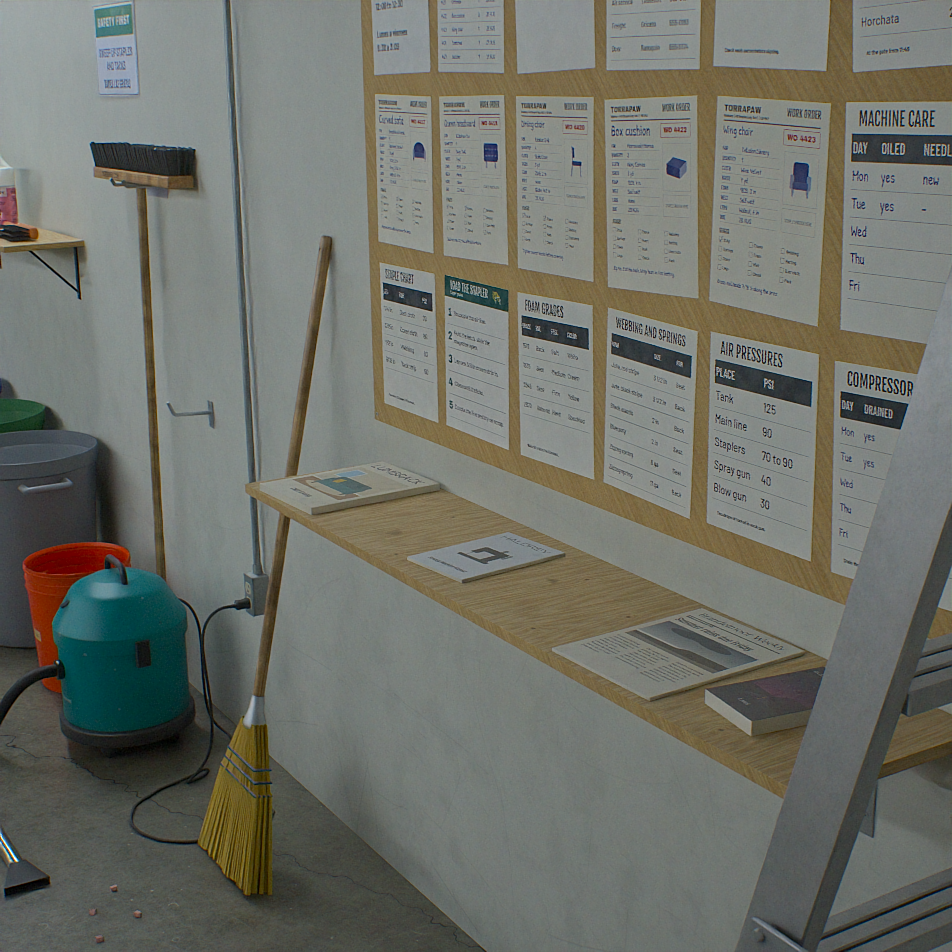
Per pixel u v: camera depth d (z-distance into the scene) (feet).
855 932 4.633
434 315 9.166
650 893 8.141
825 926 4.671
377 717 10.836
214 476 12.988
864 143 5.965
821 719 4.105
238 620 13.003
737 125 6.589
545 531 8.520
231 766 10.976
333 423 10.741
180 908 10.479
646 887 8.166
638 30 7.079
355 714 11.163
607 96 7.366
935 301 5.773
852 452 6.281
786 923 4.301
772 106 6.383
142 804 11.999
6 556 14.988
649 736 7.933
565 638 6.963
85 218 15.119
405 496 9.321
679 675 6.472
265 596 12.249
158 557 13.877
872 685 3.924
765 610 6.976
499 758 9.370
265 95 10.926
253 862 10.631
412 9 8.853
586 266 7.727
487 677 9.349
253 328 11.755
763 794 7.184
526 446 8.482
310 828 11.579
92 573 12.956
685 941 7.921
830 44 6.043
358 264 10.036
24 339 17.912
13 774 12.544
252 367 11.888
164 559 13.914
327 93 10.062
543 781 8.948
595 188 7.564
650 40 7.014
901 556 3.797
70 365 16.356
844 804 4.053
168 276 13.254
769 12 6.311
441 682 9.893
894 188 5.866
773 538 6.791
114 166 13.359
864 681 3.949
